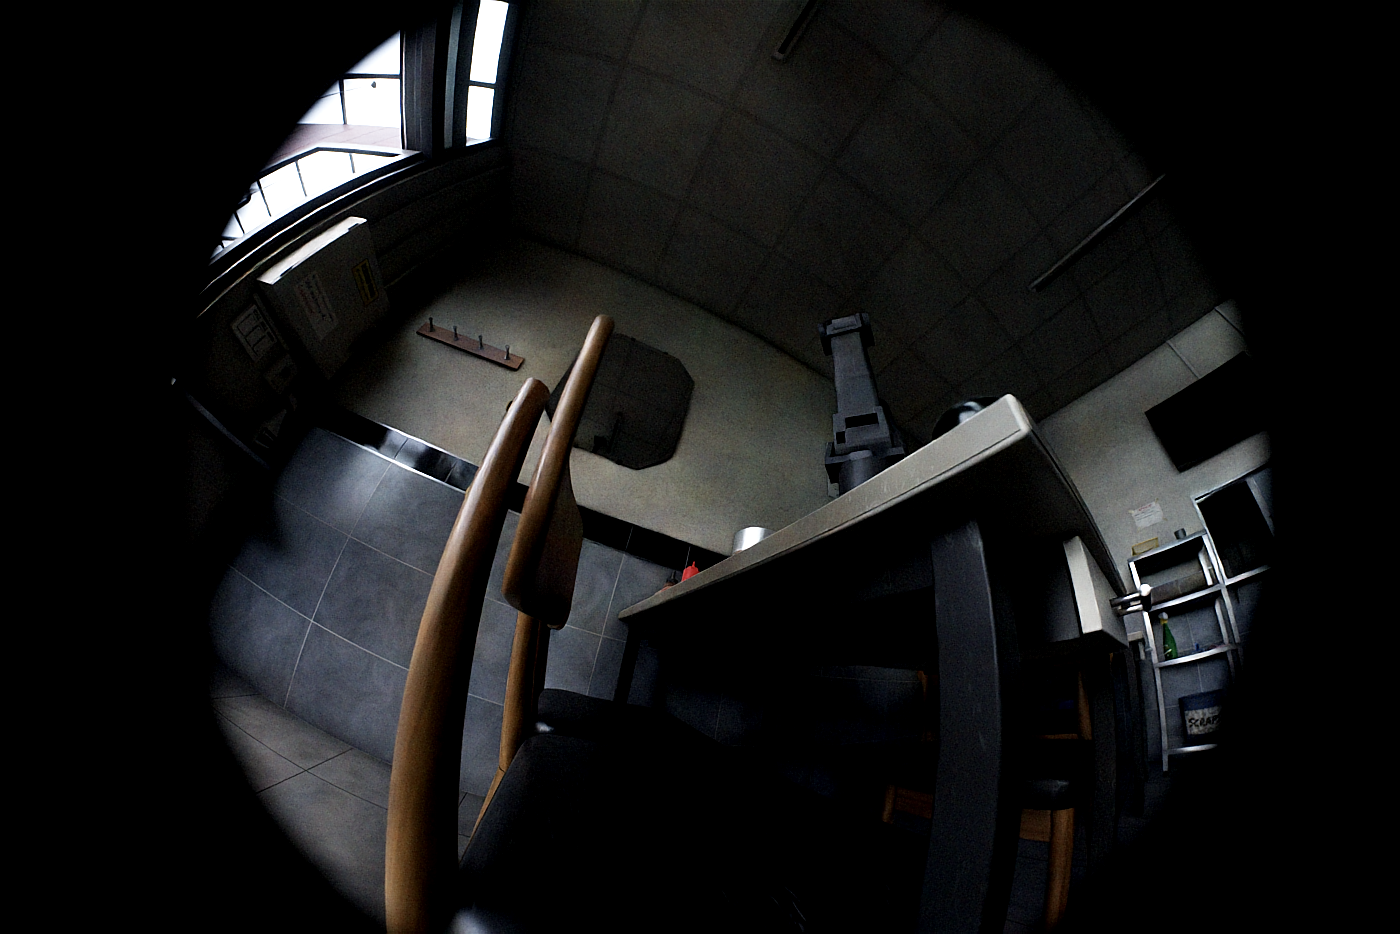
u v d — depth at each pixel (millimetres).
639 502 1326
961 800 105
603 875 116
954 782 114
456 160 925
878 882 128
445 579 142
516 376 1288
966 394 2227
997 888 68
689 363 1798
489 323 1321
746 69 848
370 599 719
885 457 289
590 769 278
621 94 973
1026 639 192
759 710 1164
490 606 914
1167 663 718
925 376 2202
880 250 1530
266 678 419
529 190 1413
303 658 524
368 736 551
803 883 131
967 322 1738
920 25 501
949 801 110
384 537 810
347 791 345
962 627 154
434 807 86
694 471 1509
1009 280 1401
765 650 1187
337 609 646
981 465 147
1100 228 879
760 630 727
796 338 2193
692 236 1669
